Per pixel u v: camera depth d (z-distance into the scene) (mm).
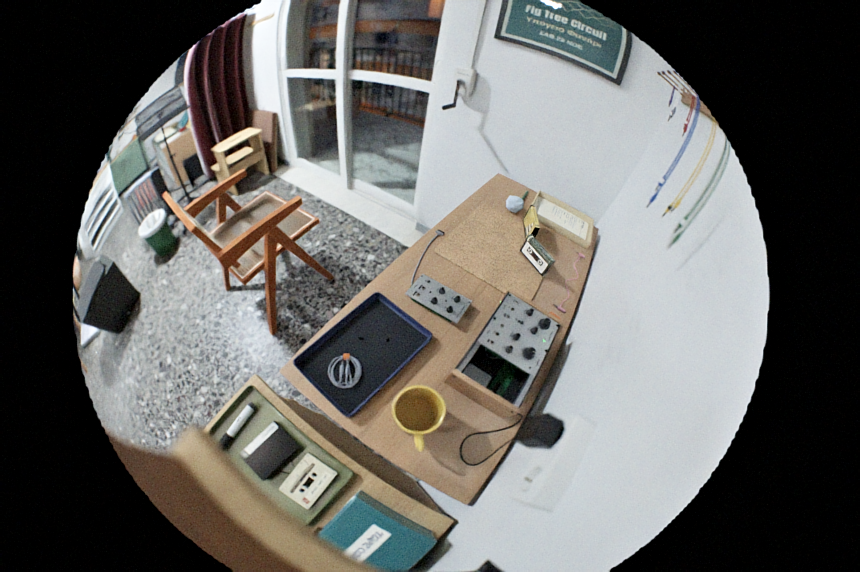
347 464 410
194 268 1434
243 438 397
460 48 769
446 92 981
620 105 606
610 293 506
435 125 1151
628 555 50
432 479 411
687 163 306
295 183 1983
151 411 881
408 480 764
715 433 81
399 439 448
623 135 688
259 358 1201
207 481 90
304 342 1285
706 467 63
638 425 197
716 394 108
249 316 1316
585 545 118
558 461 244
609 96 608
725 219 166
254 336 1260
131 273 1322
